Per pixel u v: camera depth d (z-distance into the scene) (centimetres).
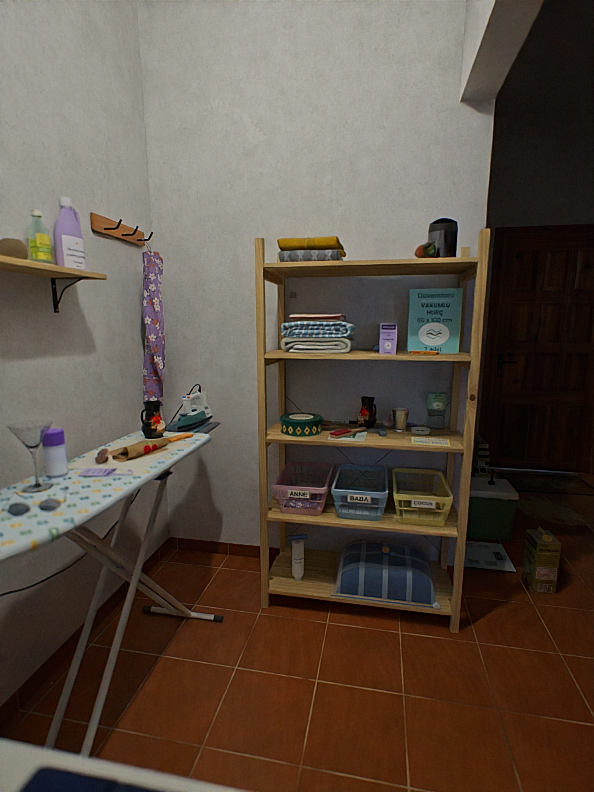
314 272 194.1
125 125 201.8
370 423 206.3
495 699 156.0
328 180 205.6
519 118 350.3
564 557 251.1
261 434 189.9
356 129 199.2
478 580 228.5
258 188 212.6
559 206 356.3
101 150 185.6
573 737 141.7
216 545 254.0
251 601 211.1
